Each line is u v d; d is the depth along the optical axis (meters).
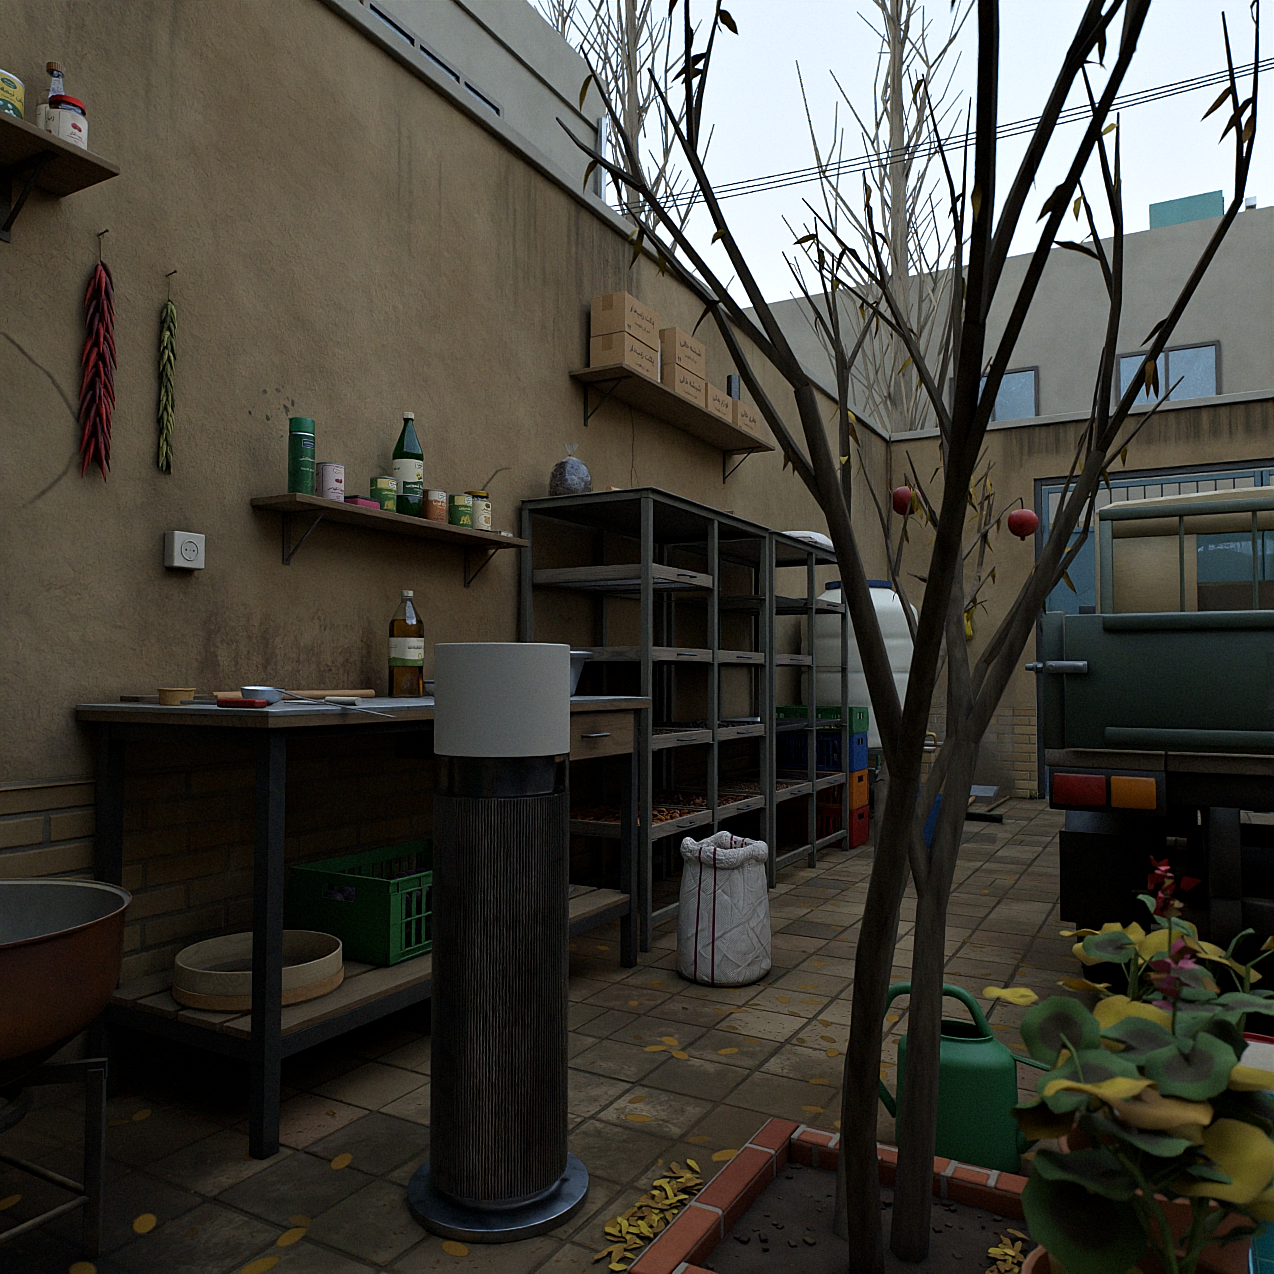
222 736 1.949
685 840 3.023
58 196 2.126
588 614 3.978
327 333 2.788
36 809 2.065
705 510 3.684
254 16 2.584
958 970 3.063
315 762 2.725
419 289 3.127
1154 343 1.468
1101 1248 0.587
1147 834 2.649
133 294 2.274
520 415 3.592
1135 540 3.904
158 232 2.332
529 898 1.653
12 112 1.922
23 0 2.067
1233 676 2.109
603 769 3.964
